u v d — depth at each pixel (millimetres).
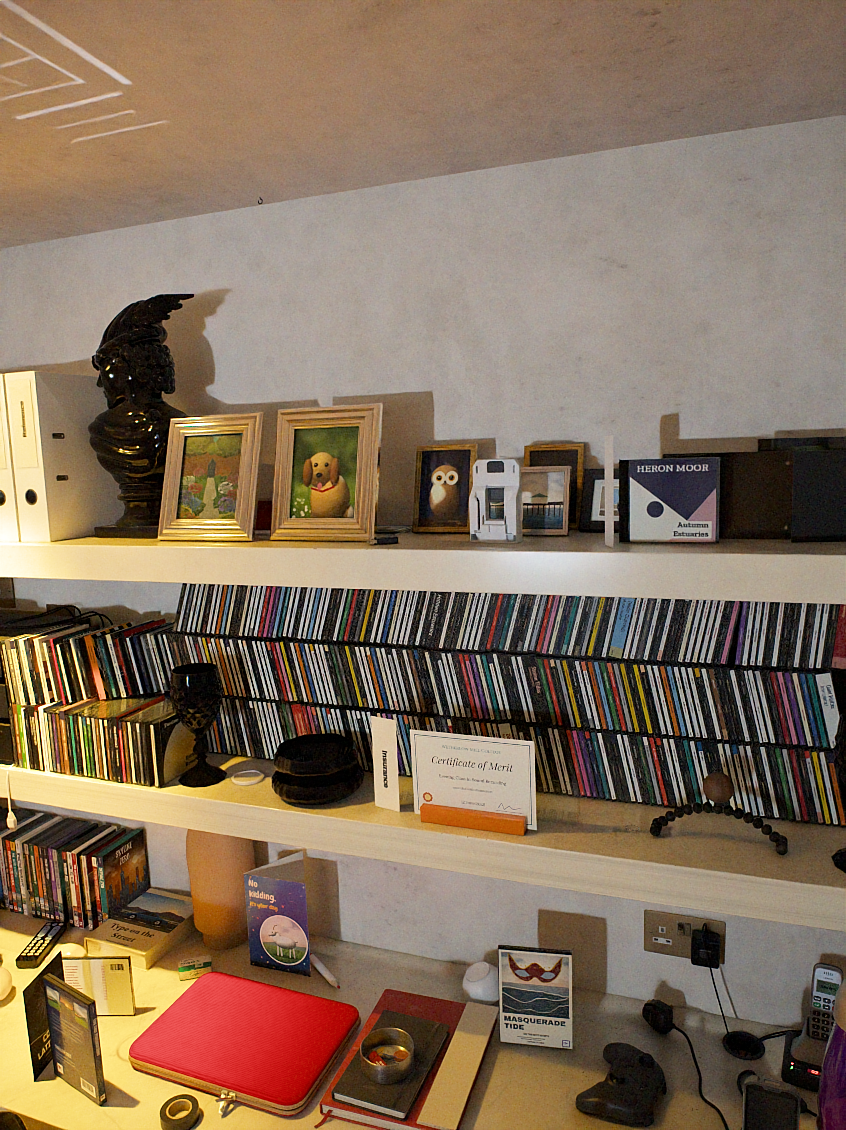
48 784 1578
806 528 1150
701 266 1342
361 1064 1350
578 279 1415
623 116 1225
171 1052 1420
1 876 1934
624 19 938
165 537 1472
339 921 1785
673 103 1182
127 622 1738
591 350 1424
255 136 1254
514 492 1253
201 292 1684
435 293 1509
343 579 1284
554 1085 1357
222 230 1646
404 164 1406
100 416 1565
